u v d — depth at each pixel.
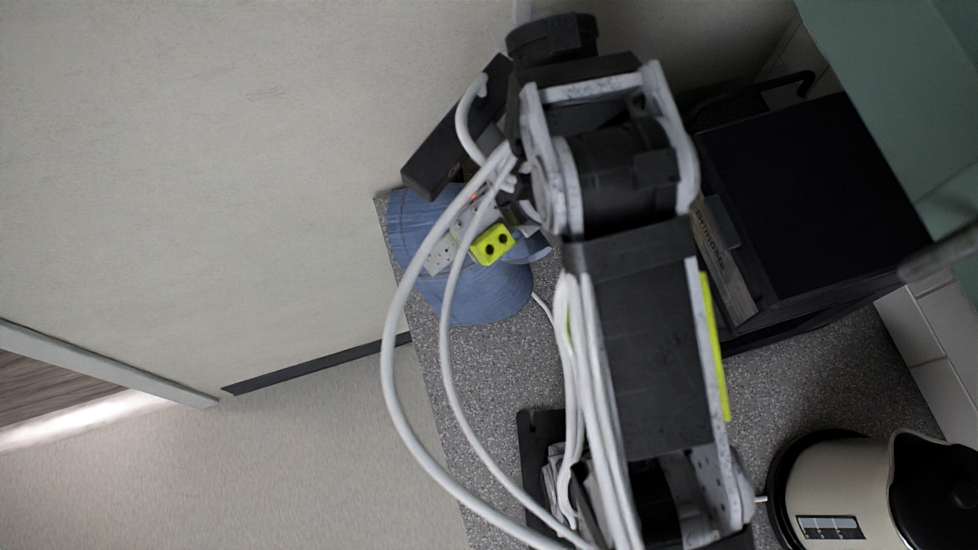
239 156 0.789
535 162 0.348
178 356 1.361
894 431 0.619
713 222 0.578
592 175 0.328
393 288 1.378
